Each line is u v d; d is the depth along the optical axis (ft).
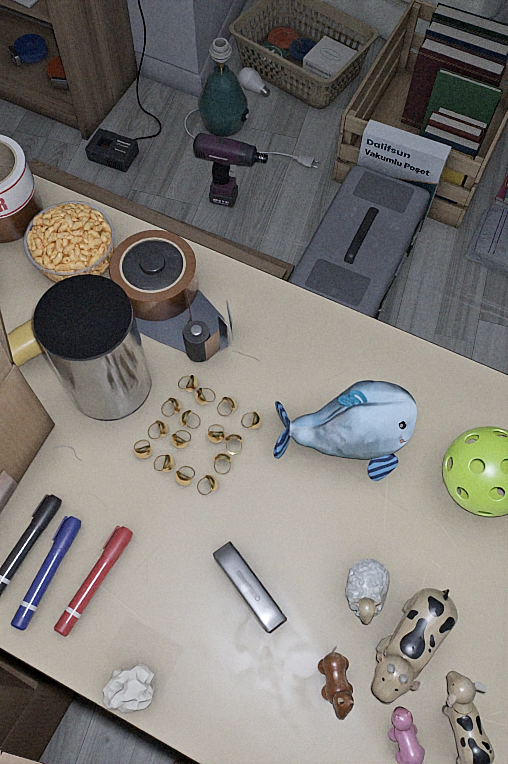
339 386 2.866
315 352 2.931
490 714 2.356
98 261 2.989
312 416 2.701
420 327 5.729
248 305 3.027
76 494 2.670
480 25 5.974
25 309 3.013
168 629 2.465
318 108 6.723
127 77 6.735
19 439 2.544
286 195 6.298
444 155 5.349
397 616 2.487
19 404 2.439
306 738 2.323
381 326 2.986
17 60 6.536
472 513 2.645
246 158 5.652
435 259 6.013
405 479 2.700
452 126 5.664
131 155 6.361
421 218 5.663
